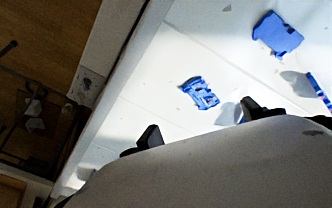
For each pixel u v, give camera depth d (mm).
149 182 68
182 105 360
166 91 345
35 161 2102
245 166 59
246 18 261
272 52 285
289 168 54
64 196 636
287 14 253
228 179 56
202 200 51
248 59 295
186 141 100
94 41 526
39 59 1369
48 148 1994
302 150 61
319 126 74
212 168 63
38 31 1244
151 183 67
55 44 1287
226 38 280
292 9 249
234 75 313
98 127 421
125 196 65
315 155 57
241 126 97
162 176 69
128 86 347
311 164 53
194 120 380
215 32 276
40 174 939
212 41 284
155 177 70
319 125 76
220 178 57
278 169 54
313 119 105
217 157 69
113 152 468
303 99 327
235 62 300
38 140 1930
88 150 473
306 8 247
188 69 315
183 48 295
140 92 352
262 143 71
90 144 458
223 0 251
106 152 470
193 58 303
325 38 266
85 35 1228
